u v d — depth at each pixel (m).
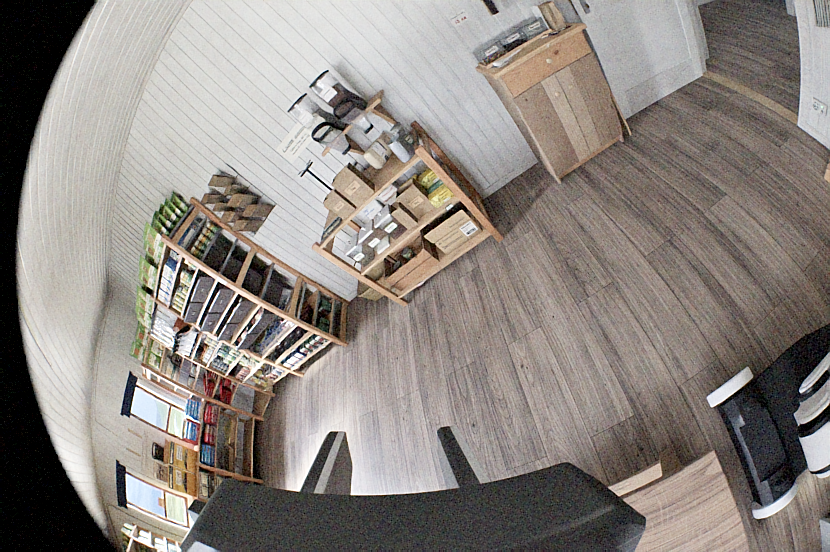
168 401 1.743
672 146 1.471
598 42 1.370
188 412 1.762
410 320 1.992
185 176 1.301
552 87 1.365
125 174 0.951
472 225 1.823
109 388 0.922
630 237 1.375
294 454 1.957
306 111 1.109
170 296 1.363
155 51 0.565
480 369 1.481
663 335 1.048
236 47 0.946
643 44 1.386
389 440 1.532
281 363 2.443
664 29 1.290
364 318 2.337
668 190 1.360
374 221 1.657
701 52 1.439
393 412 1.636
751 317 0.823
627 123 1.793
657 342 1.049
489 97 1.691
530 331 1.440
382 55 1.341
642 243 1.318
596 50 1.411
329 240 1.544
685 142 1.423
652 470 0.633
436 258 1.945
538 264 1.631
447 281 1.985
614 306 1.251
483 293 1.749
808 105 0.698
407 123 1.690
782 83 1.026
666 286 1.142
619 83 1.596
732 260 0.983
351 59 1.296
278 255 2.056
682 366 0.933
